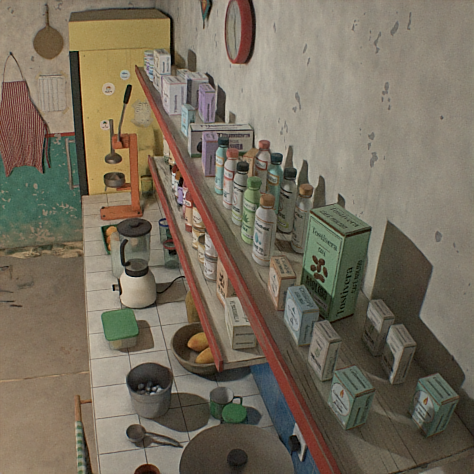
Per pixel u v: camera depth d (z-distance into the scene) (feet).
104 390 5.805
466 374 2.365
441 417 2.253
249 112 5.381
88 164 10.208
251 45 5.090
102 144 10.082
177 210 6.616
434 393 2.241
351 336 2.961
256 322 3.035
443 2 2.233
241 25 4.876
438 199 2.492
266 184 4.224
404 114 2.697
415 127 2.613
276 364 2.736
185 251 5.759
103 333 6.678
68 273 12.857
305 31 3.803
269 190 4.184
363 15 2.962
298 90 4.068
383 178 2.983
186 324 6.939
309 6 3.676
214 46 6.551
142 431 5.294
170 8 9.618
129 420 5.446
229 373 6.172
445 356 2.529
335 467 2.122
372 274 3.218
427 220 2.600
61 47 11.499
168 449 5.142
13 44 11.181
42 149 12.519
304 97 3.969
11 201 13.103
